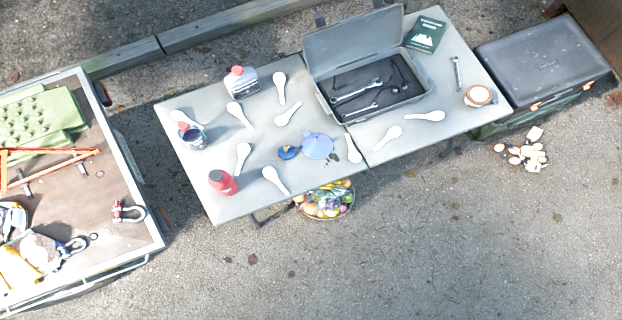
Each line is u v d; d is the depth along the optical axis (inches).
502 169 111.14
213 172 70.85
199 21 115.82
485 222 108.23
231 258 106.64
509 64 92.03
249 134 82.57
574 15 111.45
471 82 84.65
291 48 118.77
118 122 114.31
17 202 83.91
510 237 107.39
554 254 106.42
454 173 110.98
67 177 86.18
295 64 85.65
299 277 105.58
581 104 114.89
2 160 73.95
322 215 104.26
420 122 82.92
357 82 83.48
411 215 108.71
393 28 79.94
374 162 81.27
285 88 84.55
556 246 106.84
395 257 106.50
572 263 105.92
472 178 110.67
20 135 84.68
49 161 86.92
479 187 110.16
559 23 94.13
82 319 103.60
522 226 107.96
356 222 108.40
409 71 83.93
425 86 82.78
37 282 81.01
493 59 92.29
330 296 104.57
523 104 89.97
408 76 83.71
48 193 85.50
